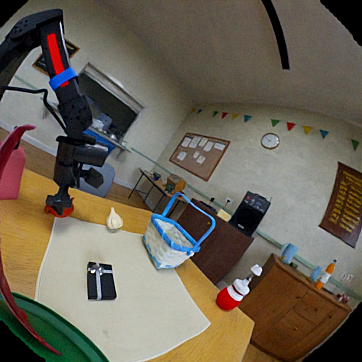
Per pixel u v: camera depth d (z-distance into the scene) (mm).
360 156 492
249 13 578
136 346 82
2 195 125
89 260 209
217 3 626
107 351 53
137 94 2311
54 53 101
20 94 929
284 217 1102
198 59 1783
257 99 1870
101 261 229
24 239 125
